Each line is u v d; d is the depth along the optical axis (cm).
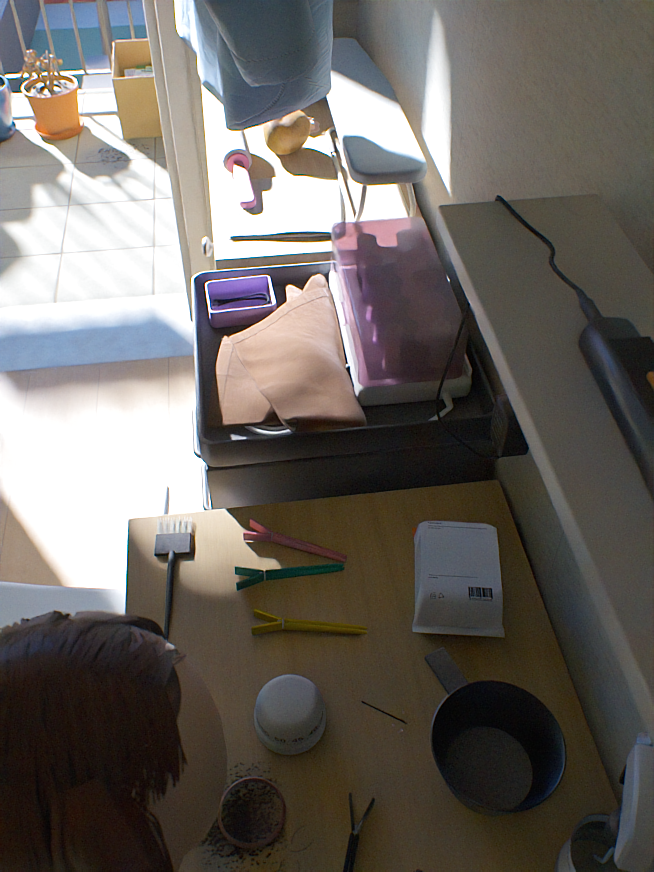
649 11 61.4
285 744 80.3
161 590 94.8
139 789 46.1
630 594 43.1
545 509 93.8
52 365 235.1
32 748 44.0
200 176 204.7
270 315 116.2
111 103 349.3
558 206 69.1
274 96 105.5
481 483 105.9
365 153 123.1
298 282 125.3
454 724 81.5
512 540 99.8
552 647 89.9
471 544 89.3
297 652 89.4
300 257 126.0
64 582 185.2
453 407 107.3
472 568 87.2
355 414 102.0
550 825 77.2
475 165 107.1
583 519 46.5
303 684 82.0
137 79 311.7
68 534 194.4
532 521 98.6
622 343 51.4
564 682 87.1
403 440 102.4
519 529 103.8
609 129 69.5
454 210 68.6
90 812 44.3
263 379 108.5
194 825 51.3
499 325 58.3
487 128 100.9
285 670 88.0
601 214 68.3
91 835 44.5
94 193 299.5
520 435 91.5
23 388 228.7
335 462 103.6
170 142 206.9
